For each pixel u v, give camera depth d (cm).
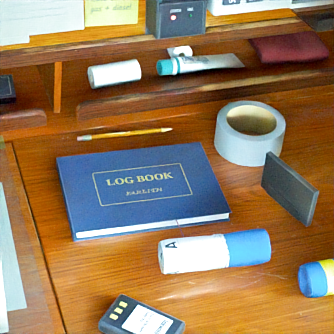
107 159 116.8
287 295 101.1
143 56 141.8
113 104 126.4
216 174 118.3
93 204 109.4
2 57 106.6
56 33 108.3
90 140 122.7
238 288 101.5
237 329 96.5
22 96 130.5
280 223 111.0
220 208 110.2
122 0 108.7
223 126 119.3
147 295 99.8
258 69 140.6
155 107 129.4
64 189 111.4
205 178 114.8
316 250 107.4
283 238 108.8
